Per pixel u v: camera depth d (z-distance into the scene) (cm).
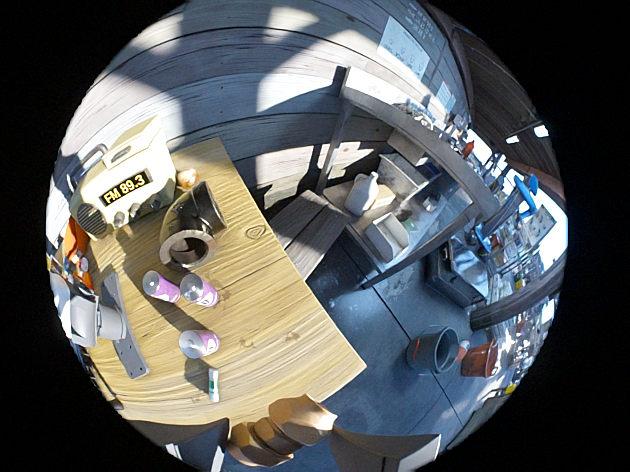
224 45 18.8
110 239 17.4
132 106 15.1
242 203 29.4
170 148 36.9
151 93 17.3
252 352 16.9
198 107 32.8
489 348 46.8
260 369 15.7
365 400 59.8
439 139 33.0
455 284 93.5
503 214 102.0
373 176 81.5
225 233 25.5
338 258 113.6
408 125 39.4
